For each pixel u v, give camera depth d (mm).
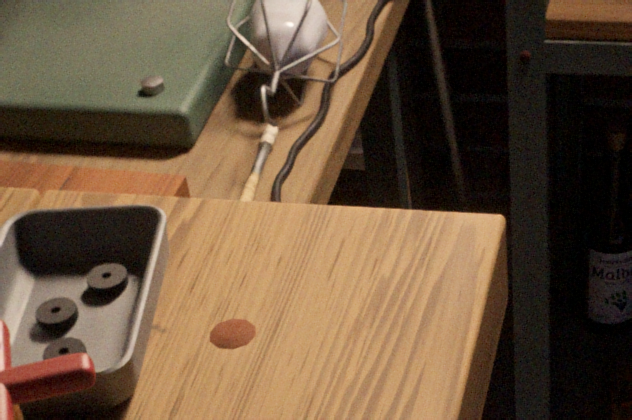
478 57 1671
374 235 535
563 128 1711
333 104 916
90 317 505
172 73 901
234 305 509
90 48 935
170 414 468
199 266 528
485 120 1729
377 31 986
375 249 528
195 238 542
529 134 1268
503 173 1782
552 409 1724
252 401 470
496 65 1674
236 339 493
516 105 1249
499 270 532
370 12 1007
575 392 1743
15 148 905
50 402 463
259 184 853
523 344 1451
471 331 488
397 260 522
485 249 523
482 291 505
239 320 501
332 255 527
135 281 519
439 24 1557
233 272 524
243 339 493
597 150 1738
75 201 567
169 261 532
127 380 463
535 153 1281
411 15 1648
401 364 478
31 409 466
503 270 544
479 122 1733
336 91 928
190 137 880
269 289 514
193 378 481
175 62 912
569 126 1708
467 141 1755
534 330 1434
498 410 1729
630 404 1690
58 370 353
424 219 540
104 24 959
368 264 521
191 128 878
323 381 474
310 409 465
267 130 882
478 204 1824
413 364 477
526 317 1424
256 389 474
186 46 927
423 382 470
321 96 917
